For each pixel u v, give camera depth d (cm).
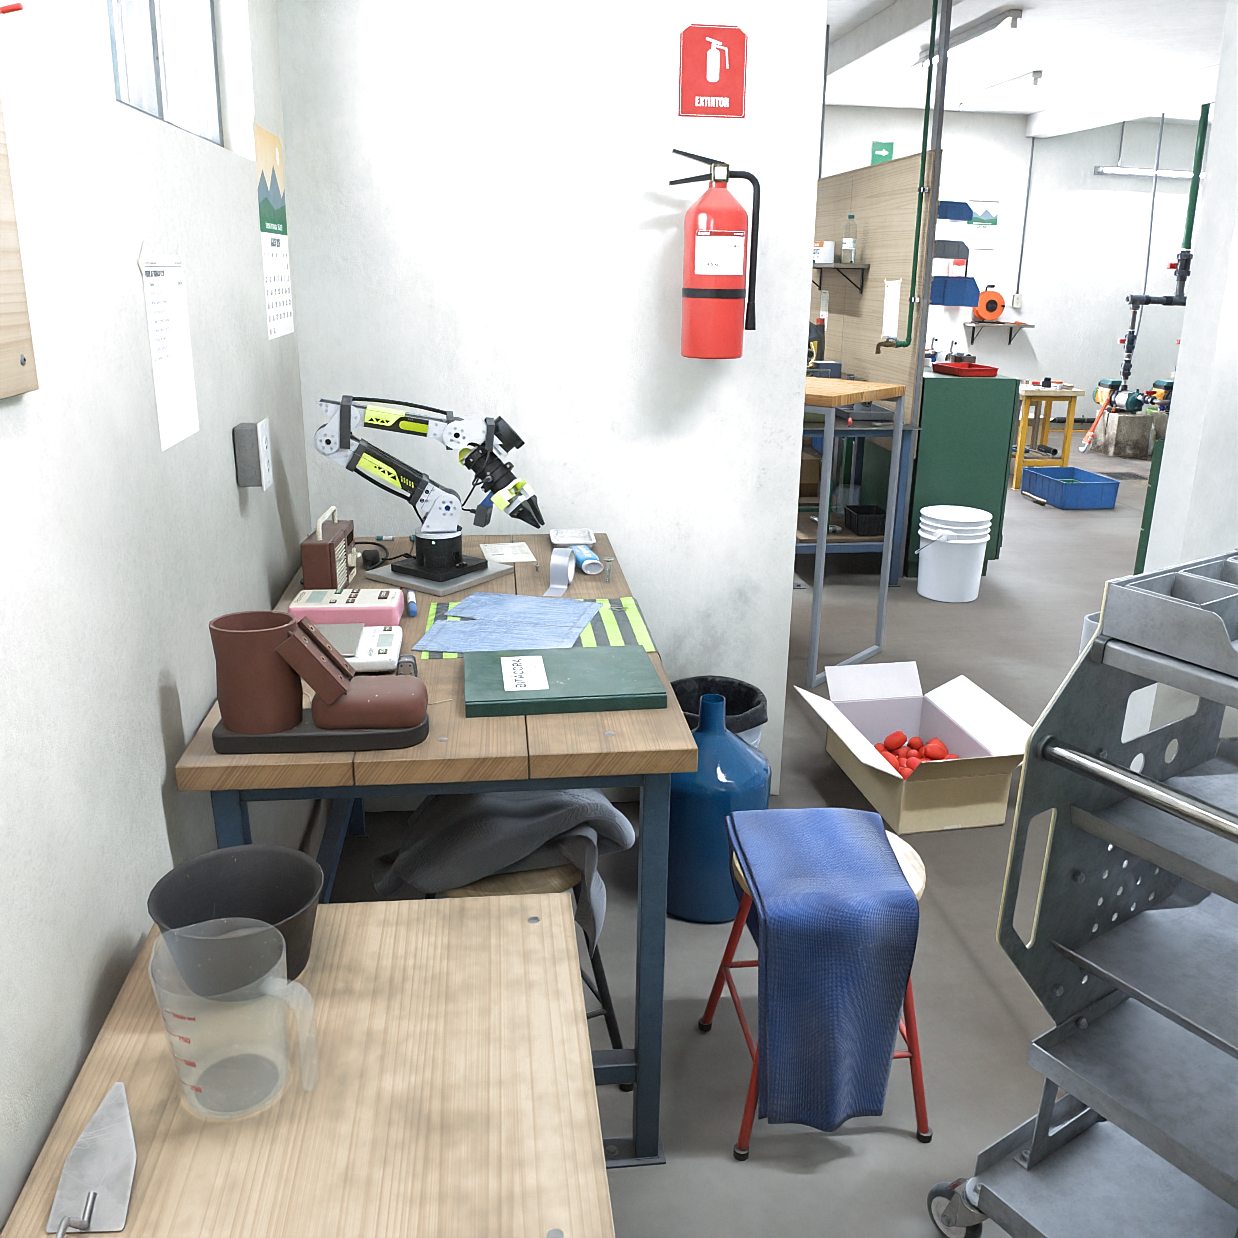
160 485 136.8
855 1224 155.3
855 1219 156.2
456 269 234.8
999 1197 140.3
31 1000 94.3
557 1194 87.2
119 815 118.8
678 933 225.9
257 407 194.5
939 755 293.2
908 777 259.6
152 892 111.3
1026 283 926.0
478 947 119.8
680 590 264.5
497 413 245.8
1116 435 823.5
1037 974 134.1
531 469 250.8
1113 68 669.0
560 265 237.0
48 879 99.2
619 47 224.1
